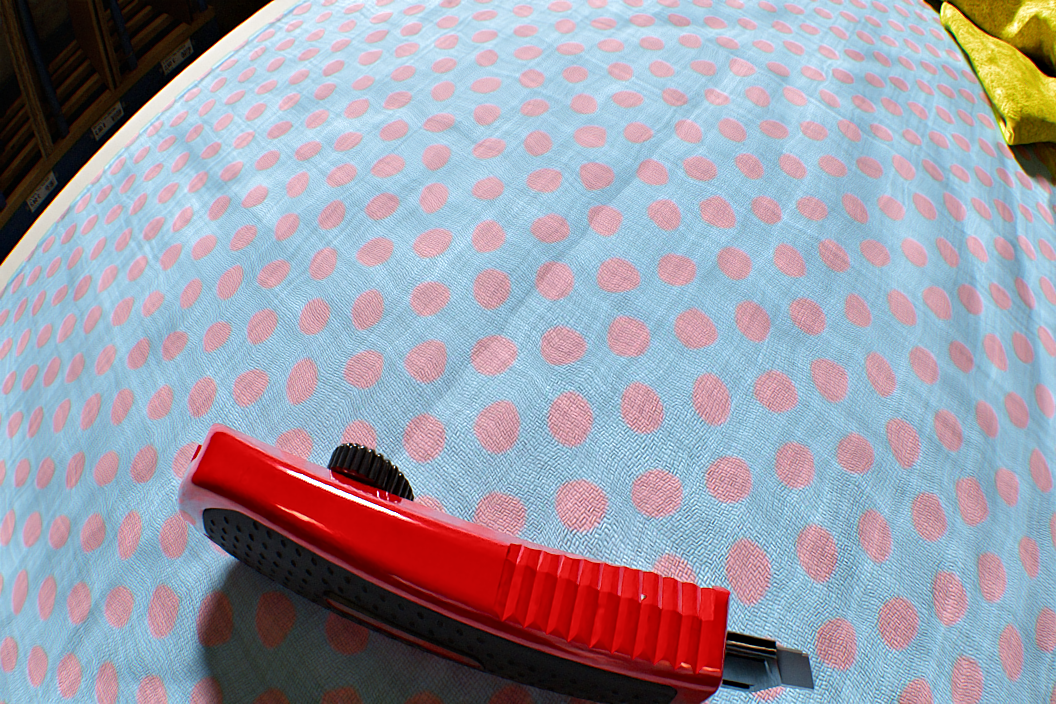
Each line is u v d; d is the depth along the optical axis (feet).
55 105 4.097
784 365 0.551
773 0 0.977
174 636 0.451
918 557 0.432
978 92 0.836
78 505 0.526
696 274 0.618
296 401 0.575
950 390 0.514
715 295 0.602
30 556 0.492
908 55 0.888
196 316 0.656
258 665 0.439
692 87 0.808
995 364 0.522
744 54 0.855
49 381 0.633
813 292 0.595
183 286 0.688
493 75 0.856
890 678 0.383
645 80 0.822
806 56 0.861
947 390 0.514
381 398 0.568
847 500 0.471
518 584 0.348
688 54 0.857
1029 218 0.647
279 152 0.814
